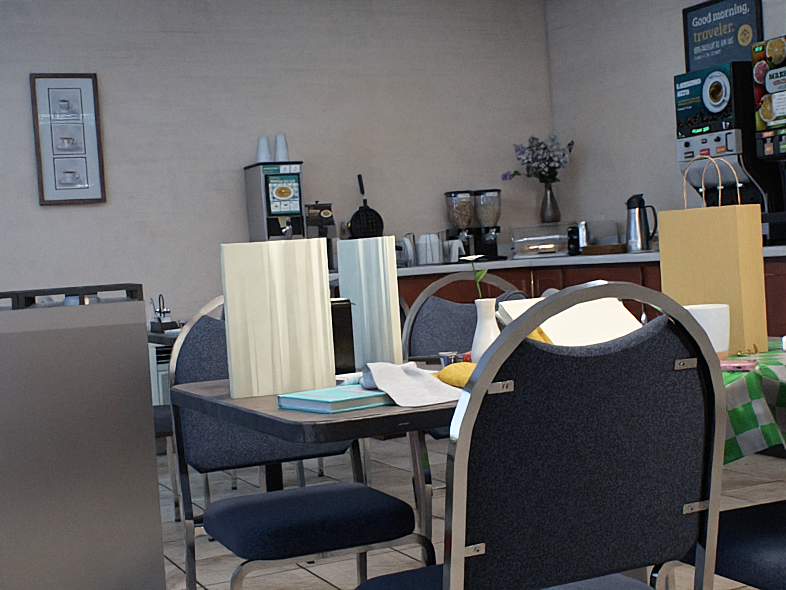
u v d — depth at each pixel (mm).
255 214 6394
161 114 6341
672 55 6295
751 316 2143
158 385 6247
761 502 4265
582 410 1528
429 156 7021
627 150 6710
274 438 2682
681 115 5478
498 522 1503
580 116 7102
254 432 2667
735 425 1902
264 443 2671
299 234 6368
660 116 6423
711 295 2170
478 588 1509
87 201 6144
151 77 6318
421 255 6699
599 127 6936
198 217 6428
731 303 2142
